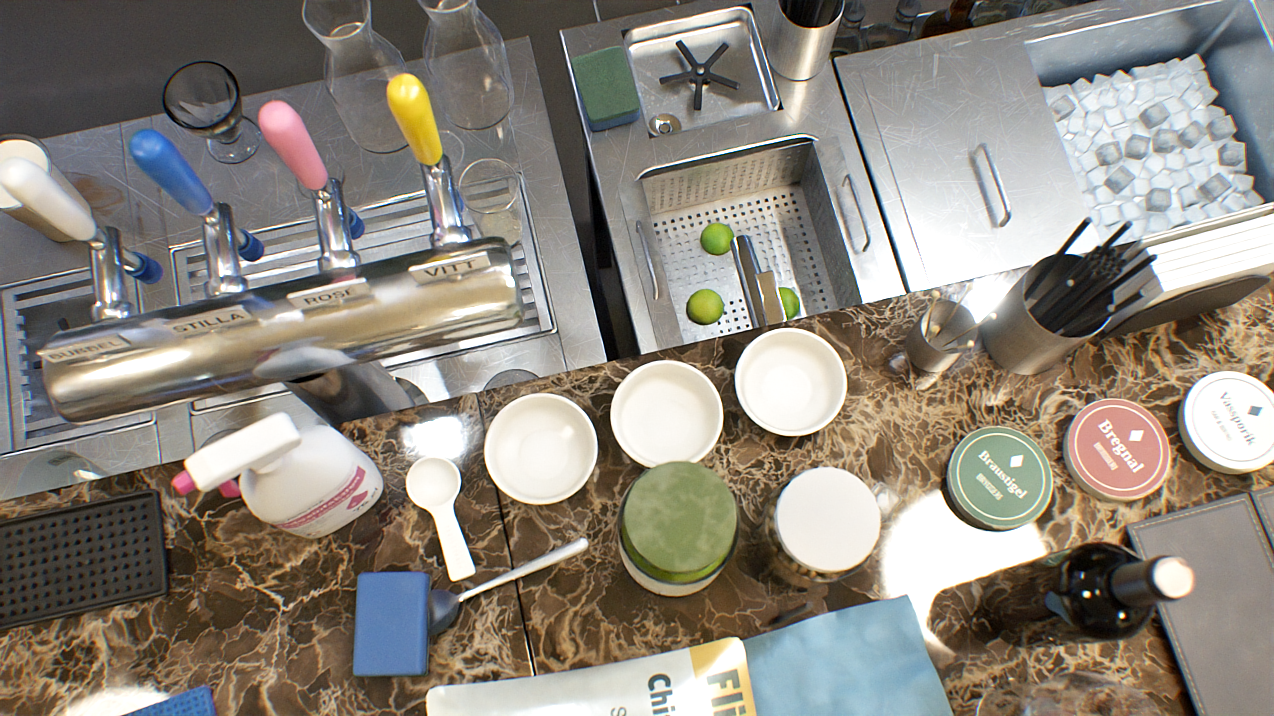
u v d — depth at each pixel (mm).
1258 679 991
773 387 1073
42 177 860
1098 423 1048
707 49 1504
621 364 1088
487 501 1052
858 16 1484
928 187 1406
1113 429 1046
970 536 1038
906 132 1428
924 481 1053
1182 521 1030
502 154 1428
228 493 866
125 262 1019
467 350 1356
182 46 2524
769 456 1061
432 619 1019
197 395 949
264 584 1032
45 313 1418
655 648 1013
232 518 1050
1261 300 1100
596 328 1361
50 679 1010
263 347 929
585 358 1351
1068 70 1575
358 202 1411
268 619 1023
